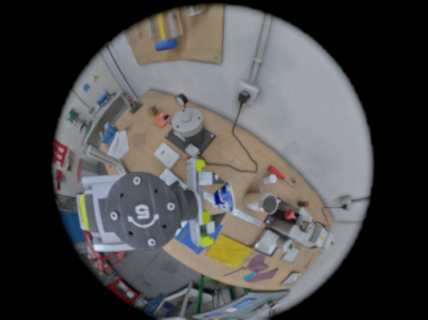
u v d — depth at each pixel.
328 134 0.163
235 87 0.307
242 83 0.246
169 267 0.933
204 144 0.455
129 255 0.904
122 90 1.095
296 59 0.078
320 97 0.111
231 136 0.477
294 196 0.394
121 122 0.539
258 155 0.451
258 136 0.473
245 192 0.408
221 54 0.188
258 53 0.125
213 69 0.273
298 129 0.266
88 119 0.679
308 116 0.194
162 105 0.551
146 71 0.419
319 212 0.350
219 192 0.219
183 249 0.338
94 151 0.220
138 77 0.530
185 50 0.203
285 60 0.105
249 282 0.261
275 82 0.192
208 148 0.460
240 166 0.438
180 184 0.405
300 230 0.212
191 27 0.087
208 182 0.174
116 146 0.462
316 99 0.128
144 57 0.261
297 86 0.149
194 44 0.168
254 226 0.367
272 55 0.115
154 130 0.495
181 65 0.305
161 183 0.065
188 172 0.178
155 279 0.789
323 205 0.359
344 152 0.123
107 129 0.414
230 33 0.099
